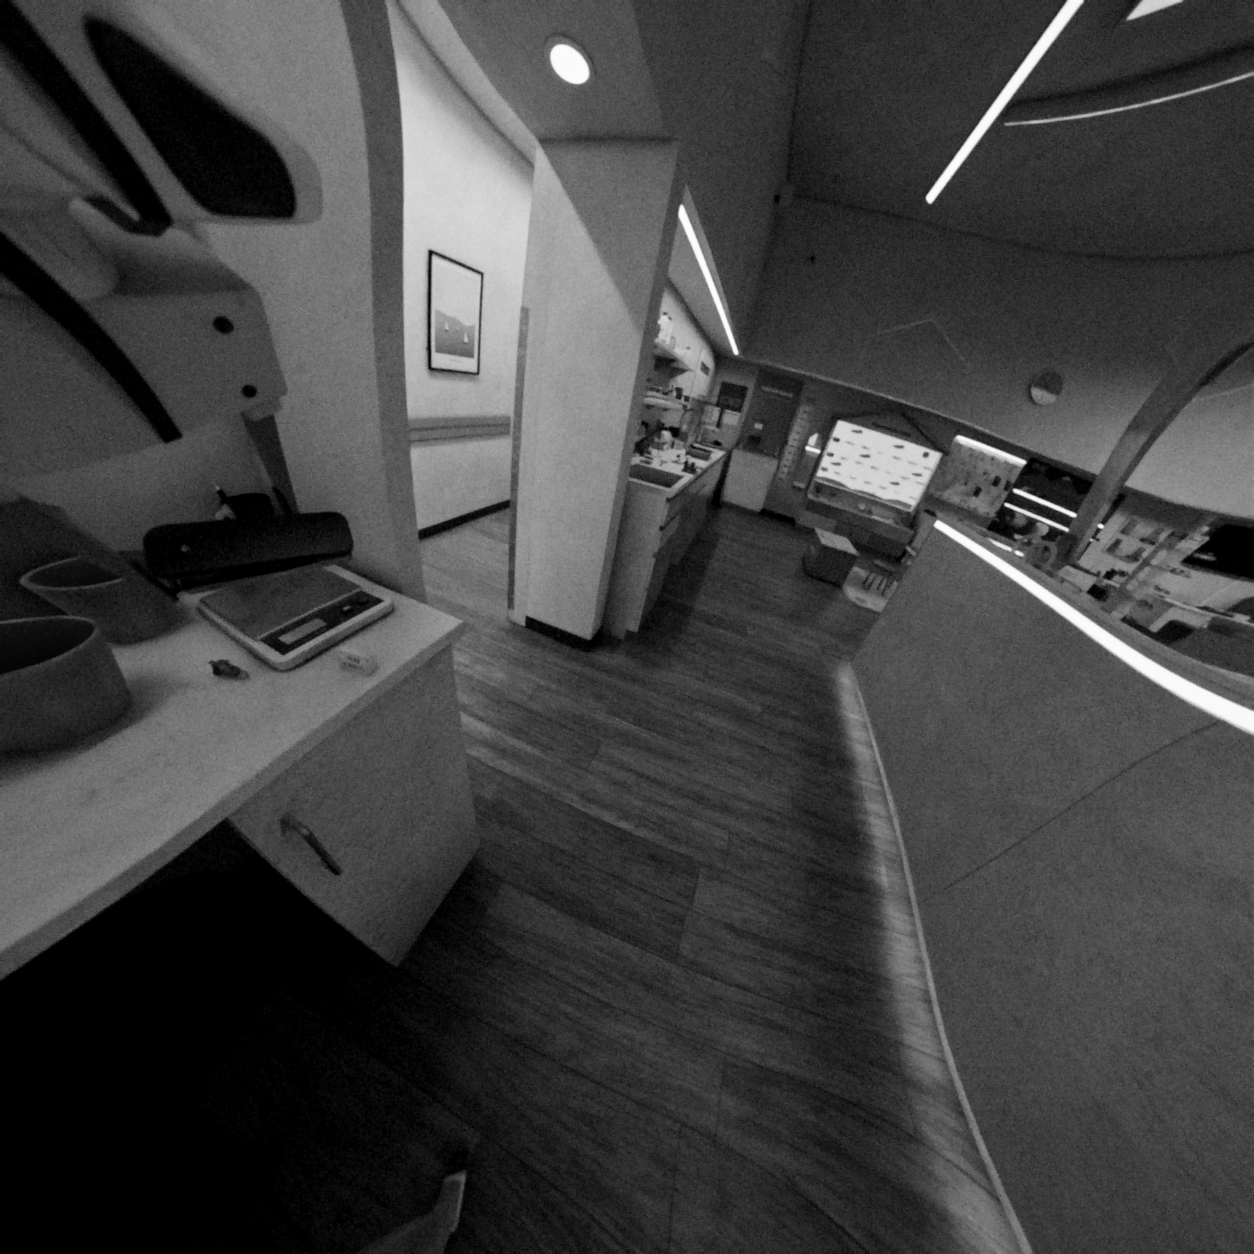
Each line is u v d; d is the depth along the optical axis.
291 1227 0.463
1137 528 3.816
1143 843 0.525
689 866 1.102
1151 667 0.601
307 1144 0.504
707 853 1.148
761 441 5.178
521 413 1.444
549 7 0.580
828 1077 0.679
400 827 0.569
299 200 0.093
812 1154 0.582
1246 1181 0.416
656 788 1.327
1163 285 2.744
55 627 0.267
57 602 0.303
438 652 0.536
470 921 0.862
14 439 0.085
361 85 0.269
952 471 4.462
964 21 1.698
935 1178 0.588
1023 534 4.431
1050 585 0.905
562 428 1.420
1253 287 2.647
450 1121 0.548
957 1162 0.607
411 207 1.592
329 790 0.401
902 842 1.180
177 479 0.481
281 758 0.314
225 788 0.270
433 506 2.659
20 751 0.246
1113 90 1.848
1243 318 2.714
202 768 0.277
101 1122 0.320
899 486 4.776
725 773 1.439
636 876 1.050
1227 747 0.479
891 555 4.961
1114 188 2.265
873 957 0.919
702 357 3.797
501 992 0.746
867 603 3.338
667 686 1.822
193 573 0.163
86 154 0.065
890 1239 0.536
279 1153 0.496
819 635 2.595
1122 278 2.793
